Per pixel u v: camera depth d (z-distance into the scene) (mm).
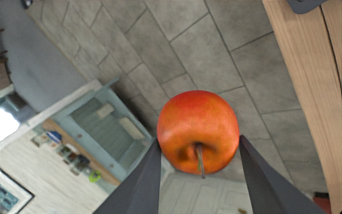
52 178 1773
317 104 200
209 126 83
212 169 97
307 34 163
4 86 5164
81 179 1961
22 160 1631
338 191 267
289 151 1378
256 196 84
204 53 1194
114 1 1310
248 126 1429
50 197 1727
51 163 1793
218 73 1240
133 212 73
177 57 1341
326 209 1282
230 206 1842
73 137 1514
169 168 2955
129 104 2300
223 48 1099
